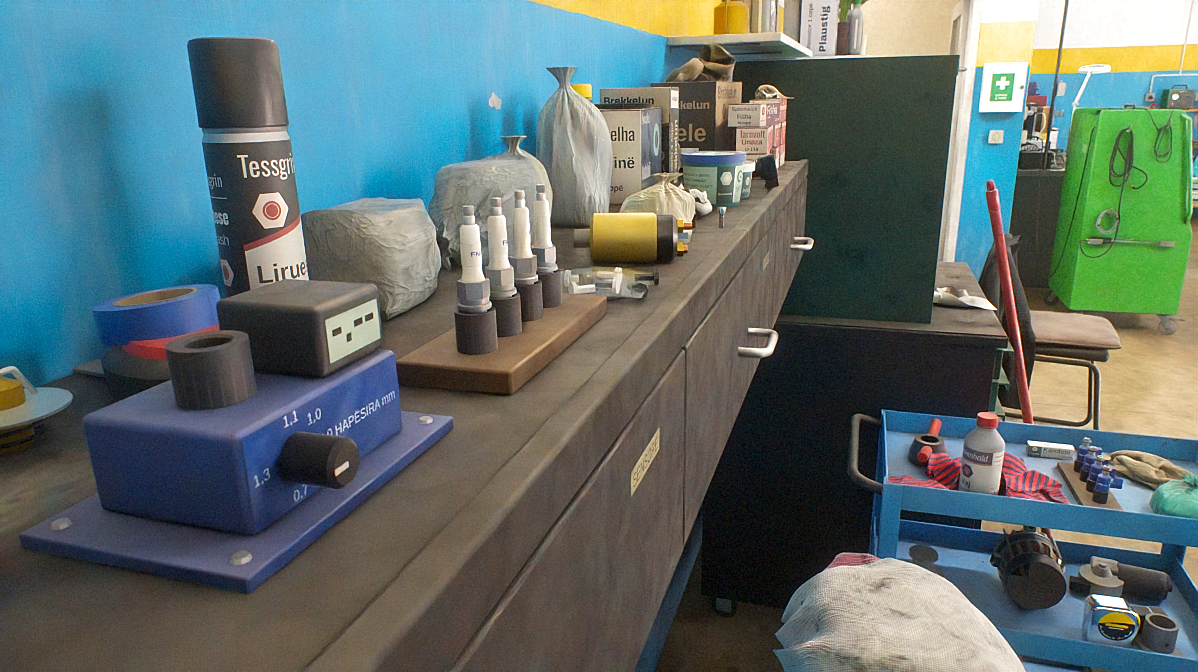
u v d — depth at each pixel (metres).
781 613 2.371
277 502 0.290
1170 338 4.843
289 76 0.635
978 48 5.167
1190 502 1.474
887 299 1.965
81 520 0.295
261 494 0.281
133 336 0.414
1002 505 1.516
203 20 0.549
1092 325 3.288
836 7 3.469
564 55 1.197
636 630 0.518
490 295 0.477
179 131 0.537
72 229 0.469
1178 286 4.787
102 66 0.480
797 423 2.062
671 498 0.595
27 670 0.226
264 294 0.334
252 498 0.277
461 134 0.911
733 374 0.867
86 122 0.473
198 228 0.558
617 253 0.736
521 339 0.475
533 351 0.452
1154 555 1.830
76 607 0.254
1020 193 5.597
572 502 0.381
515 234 0.503
